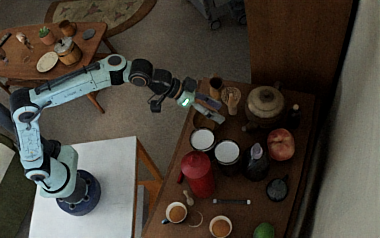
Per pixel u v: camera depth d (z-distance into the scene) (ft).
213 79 3.032
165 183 3.279
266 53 2.755
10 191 5.975
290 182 2.452
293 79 2.836
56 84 2.154
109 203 3.594
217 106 2.137
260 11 2.333
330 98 2.881
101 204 3.649
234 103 2.859
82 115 7.260
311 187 3.025
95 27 6.088
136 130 6.286
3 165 5.613
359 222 1.016
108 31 7.803
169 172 3.298
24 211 6.422
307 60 2.482
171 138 5.768
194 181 2.544
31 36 7.240
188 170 2.490
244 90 3.029
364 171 1.120
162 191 3.266
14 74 6.998
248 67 5.287
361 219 1.000
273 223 2.429
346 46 2.140
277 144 2.445
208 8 5.500
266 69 2.965
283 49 2.563
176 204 2.943
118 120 6.633
